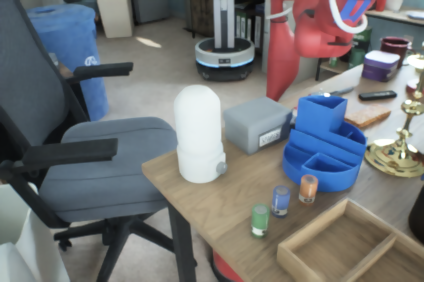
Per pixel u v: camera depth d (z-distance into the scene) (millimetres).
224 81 2796
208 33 3601
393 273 417
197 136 533
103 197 961
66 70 1560
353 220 492
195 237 1409
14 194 1003
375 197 543
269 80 935
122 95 2638
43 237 980
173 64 3187
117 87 2775
